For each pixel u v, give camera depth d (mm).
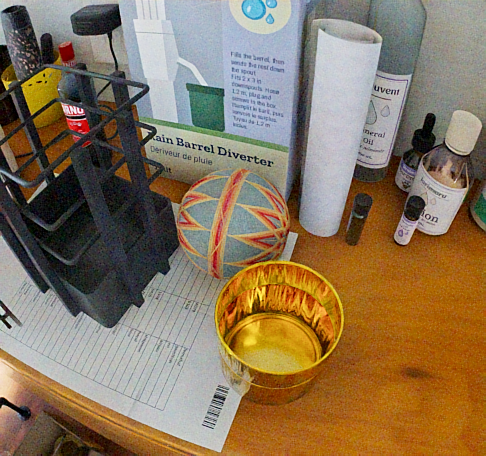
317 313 291
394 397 273
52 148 473
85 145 411
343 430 258
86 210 387
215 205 288
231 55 292
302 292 289
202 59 303
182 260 359
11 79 477
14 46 410
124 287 306
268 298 306
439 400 267
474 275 343
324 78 261
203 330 314
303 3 251
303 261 359
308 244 371
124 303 316
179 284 343
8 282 339
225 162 381
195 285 342
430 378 280
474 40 318
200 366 294
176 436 256
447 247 366
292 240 373
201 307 328
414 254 362
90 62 498
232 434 259
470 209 399
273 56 281
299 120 352
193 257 307
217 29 278
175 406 272
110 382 282
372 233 379
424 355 294
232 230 284
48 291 335
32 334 305
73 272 338
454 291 333
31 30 402
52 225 215
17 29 388
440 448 240
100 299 282
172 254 363
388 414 264
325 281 258
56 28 466
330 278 347
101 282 277
